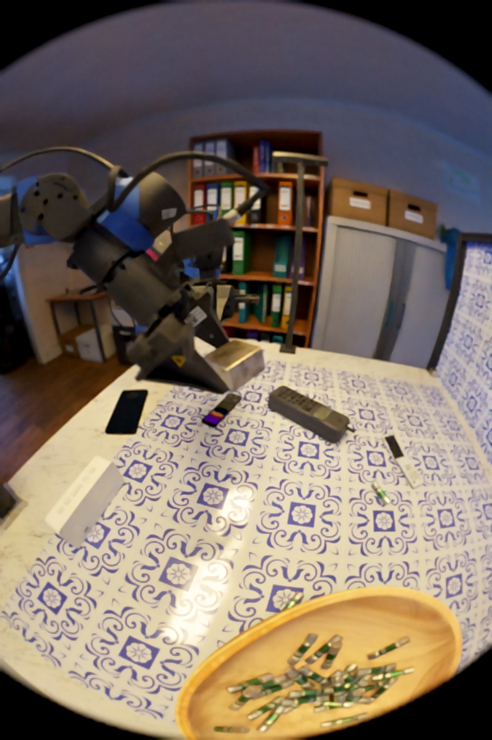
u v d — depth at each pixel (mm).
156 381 198
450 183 877
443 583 149
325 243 1182
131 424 499
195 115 1157
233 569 251
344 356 831
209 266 379
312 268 1661
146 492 361
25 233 127
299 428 511
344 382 675
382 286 1198
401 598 115
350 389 643
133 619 164
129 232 171
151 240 196
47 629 96
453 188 889
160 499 352
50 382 1892
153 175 156
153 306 197
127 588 206
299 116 1009
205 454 447
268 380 683
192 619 178
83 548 247
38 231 132
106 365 2193
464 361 527
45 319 2139
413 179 1019
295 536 295
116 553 253
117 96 713
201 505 347
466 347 519
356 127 928
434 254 971
